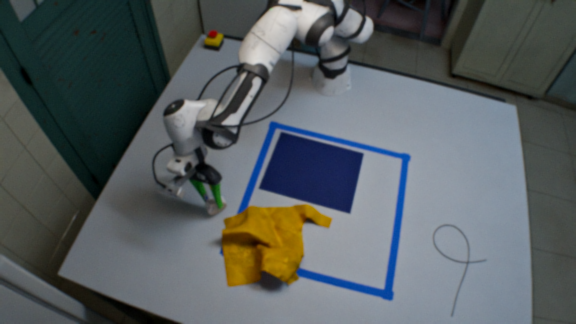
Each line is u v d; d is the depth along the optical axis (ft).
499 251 3.997
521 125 9.012
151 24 7.396
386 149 4.748
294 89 5.275
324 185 4.402
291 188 4.362
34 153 5.097
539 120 9.157
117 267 3.741
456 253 3.979
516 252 3.991
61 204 5.986
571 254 7.011
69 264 3.715
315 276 3.798
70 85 5.640
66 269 3.681
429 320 3.561
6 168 4.590
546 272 6.791
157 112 4.949
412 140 4.849
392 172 4.554
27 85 4.660
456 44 9.609
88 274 3.672
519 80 9.046
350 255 3.940
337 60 4.720
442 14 11.165
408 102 5.234
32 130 4.953
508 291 3.729
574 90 8.738
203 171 3.630
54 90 5.233
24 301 2.815
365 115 5.056
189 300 3.600
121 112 7.280
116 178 4.348
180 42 8.925
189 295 3.628
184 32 8.982
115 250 3.845
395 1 11.854
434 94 5.355
